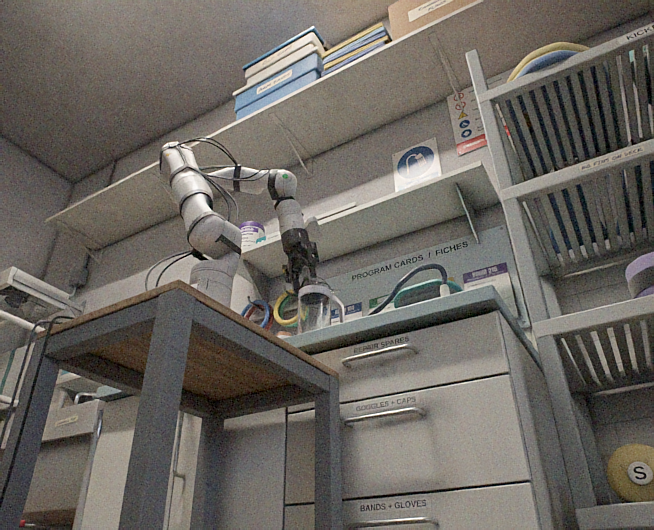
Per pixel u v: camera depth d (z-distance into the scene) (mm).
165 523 1200
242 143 2459
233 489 1147
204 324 794
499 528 843
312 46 2429
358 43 2183
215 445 1179
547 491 955
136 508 607
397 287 1153
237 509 1118
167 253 2805
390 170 2218
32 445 820
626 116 1753
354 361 1138
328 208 2310
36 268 3413
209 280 1063
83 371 953
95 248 3202
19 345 3159
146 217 2941
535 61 1417
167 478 649
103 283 3002
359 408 1078
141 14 2733
